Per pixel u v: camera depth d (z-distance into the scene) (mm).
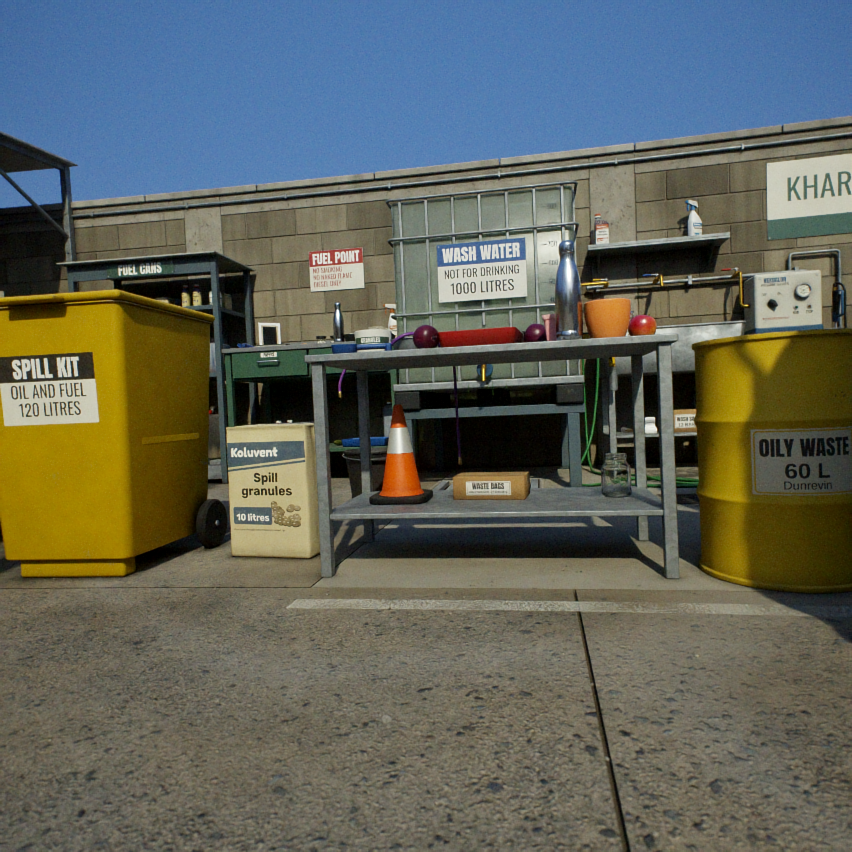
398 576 1731
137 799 782
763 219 4227
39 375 1828
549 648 1185
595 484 3348
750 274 4195
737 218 4252
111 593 1702
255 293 4831
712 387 1580
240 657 1210
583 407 3218
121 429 1808
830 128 4145
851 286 4153
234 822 728
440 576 1712
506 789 763
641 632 1248
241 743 897
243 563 1966
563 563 1795
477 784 775
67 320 1800
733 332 3702
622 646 1182
